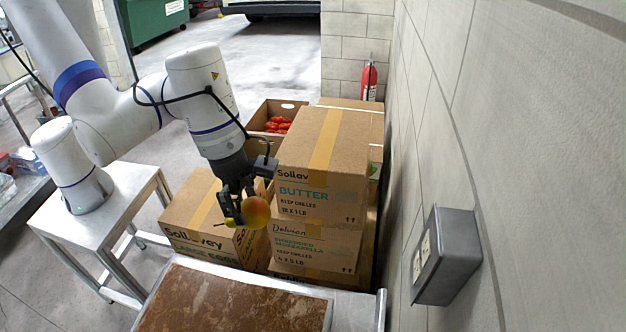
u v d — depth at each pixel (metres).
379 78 2.426
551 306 0.132
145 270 1.302
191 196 1.028
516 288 0.177
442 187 0.430
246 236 1.009
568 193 0.137
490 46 0.271
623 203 0.093
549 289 0.139
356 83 2.504
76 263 0.935
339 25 2.193
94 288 1.028
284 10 4.201
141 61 3.952
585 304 0.105
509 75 0.227
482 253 0.247
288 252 0.947
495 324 0.193
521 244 0.183
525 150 0.195
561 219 0.141
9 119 2.804
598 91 0.114
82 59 0.393
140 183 0.896
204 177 1.108
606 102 0.108
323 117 0.897
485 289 0.227
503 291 0.195
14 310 1.018
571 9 0.131
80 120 0.382
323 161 0.731
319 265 0.962
